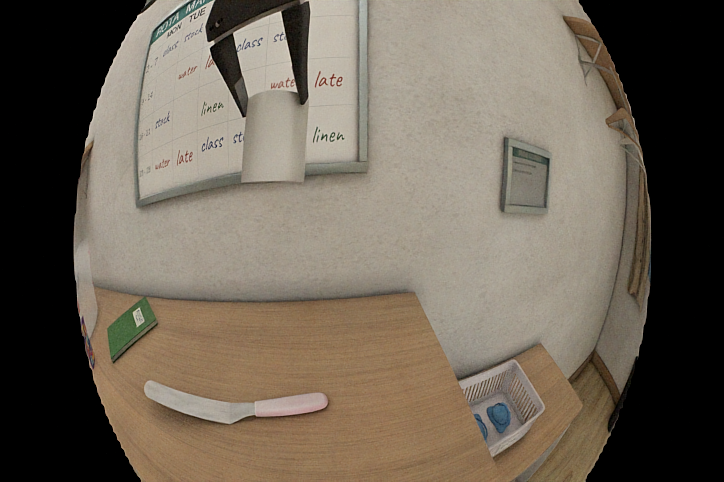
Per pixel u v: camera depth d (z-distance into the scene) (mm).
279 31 362
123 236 406
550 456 694
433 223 531
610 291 920
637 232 536
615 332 821
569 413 409
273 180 237
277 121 229
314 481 209
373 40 402
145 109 327
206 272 488
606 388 742
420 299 582
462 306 611
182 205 434
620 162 606
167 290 482
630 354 451
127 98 288
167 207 426
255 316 467
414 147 478
